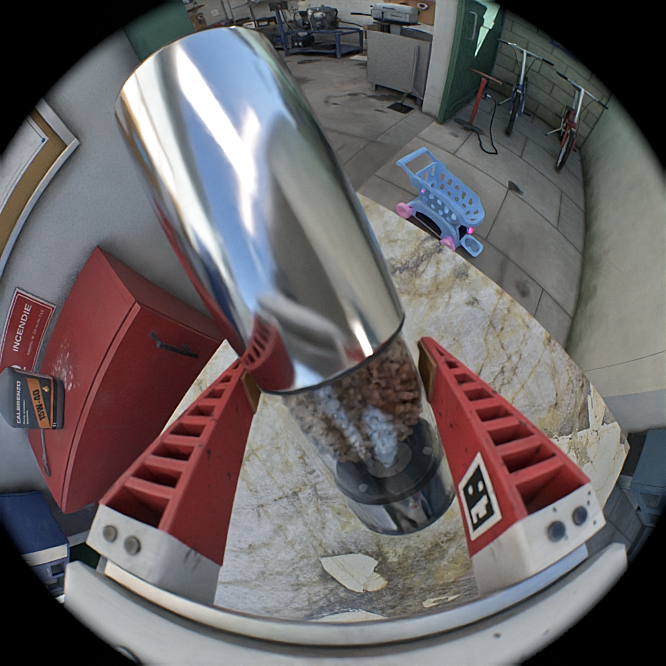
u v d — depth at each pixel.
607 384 0.613
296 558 0.303
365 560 0.295
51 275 0.308
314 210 0.051
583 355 0.877
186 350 0.472
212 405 0.068
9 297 0.205
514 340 0.344
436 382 0.079
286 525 0.316
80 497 0.338
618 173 0.645
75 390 0.329
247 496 0.329
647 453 0.320
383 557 0.294
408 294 0.371
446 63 0.914
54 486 0.289
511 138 1.438
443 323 0.358
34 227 0.209
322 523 0.314
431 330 0.358
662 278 0.325
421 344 0.091
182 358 0.531
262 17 1.453
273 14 1.503
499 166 1.357
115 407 0.391
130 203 0.414
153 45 0.118
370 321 0.063
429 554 0.288
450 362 0.079
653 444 0.302
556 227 1.231
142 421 0.499
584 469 0.278
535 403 0.321
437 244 0.384
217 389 0.076
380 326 0.065
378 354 0.066
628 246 0.622
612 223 0.806
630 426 0.501
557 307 1.129
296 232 0.051
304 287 0.055
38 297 0.293
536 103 1.386
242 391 0.081
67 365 0.342
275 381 0.068
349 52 1.994
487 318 0.354
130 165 0.347
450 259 0.377
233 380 0.079
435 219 1.144
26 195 0.144
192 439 0.056
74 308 0.366
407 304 0.368
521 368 0.335
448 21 0.491
